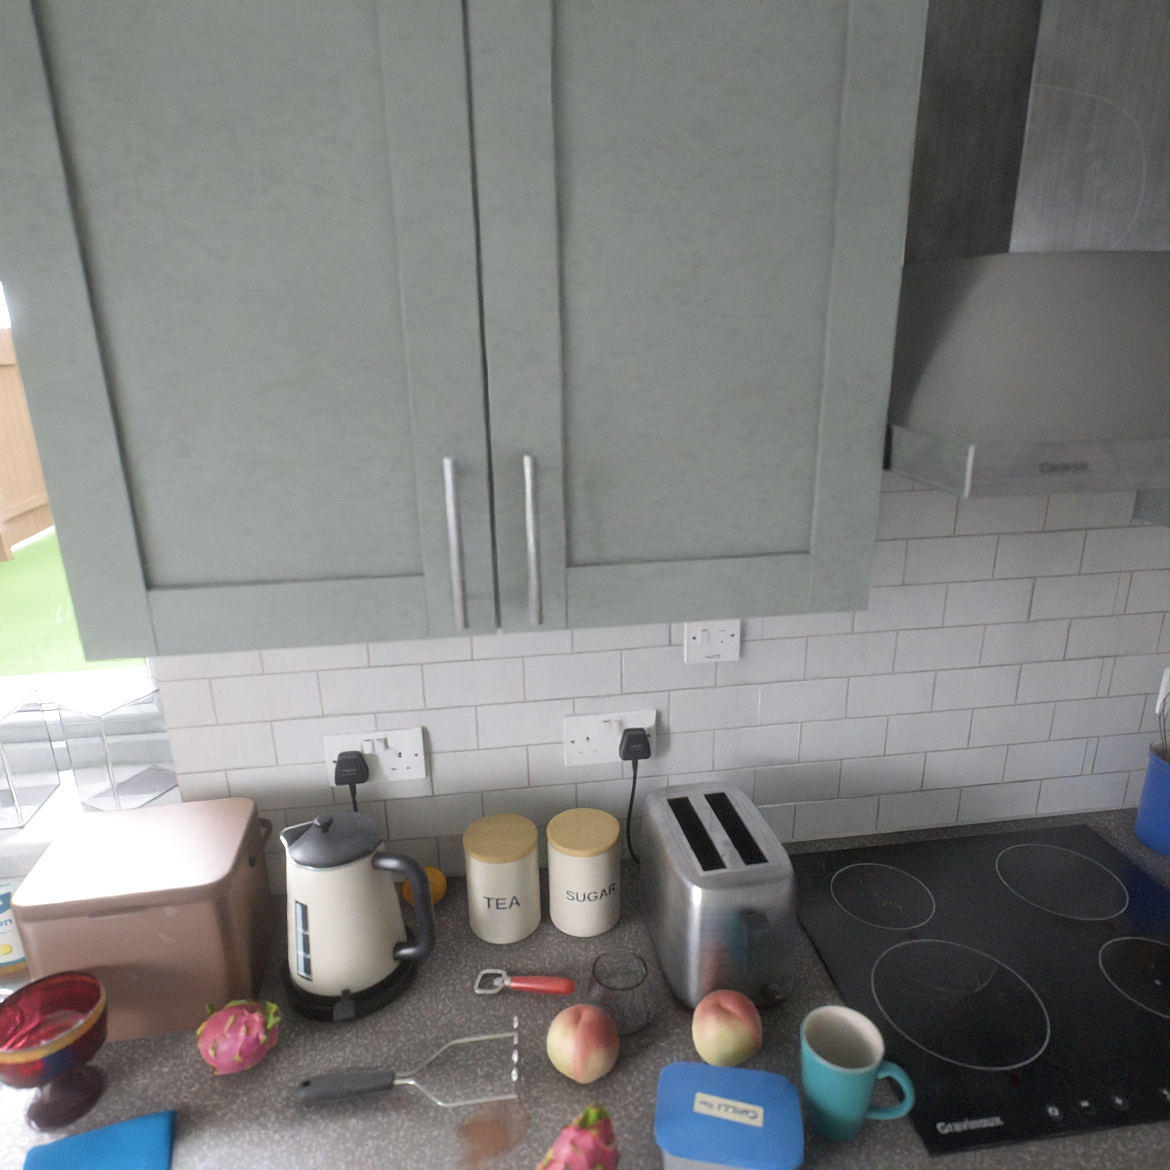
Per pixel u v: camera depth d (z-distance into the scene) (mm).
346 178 711
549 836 1168
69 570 774
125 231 701
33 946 965
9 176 671
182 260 714
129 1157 870
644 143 734
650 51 712
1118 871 1292
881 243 782
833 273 785
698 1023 968
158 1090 959
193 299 724
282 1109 933
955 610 1296
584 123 723
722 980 1019
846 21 726
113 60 663
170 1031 1032
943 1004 1050
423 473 790
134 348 730
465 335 757
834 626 1276
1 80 650
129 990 1004
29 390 722
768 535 867
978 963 1115
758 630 1260
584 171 735
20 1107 941
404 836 1288
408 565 825
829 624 1273
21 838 1186
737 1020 956
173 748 1191
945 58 996
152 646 807
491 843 1154
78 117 671
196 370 742
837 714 1326
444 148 707
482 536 818
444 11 676
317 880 1013
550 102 707
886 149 756
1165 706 1399
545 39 692
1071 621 1332
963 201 978
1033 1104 915
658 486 834
